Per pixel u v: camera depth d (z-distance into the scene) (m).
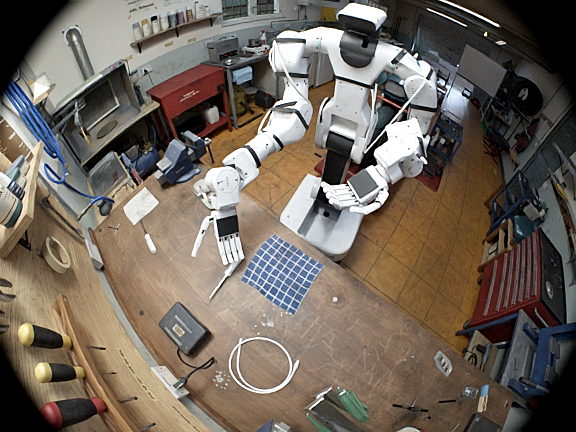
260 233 0.822
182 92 1.642
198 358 0.577
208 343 0.608
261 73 2.622
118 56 1.126
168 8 1.105
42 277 0.225
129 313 0.604
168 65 1.692
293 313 0.675
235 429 0.438
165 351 0.573
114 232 0.796
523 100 1.779
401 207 2.022
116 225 0.815
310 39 0.515
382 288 1.609
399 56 0.436
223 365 0.574
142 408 0.240
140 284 0.689
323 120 0.815
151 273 0.717
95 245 0.712
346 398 0.498
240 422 0.466
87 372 0.168
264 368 0.578
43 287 0.213
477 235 1.878
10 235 0.134
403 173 0.504
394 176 0.482
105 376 0.228
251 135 2.501
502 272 1.155
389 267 1.701
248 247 0.792
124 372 0.299
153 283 0.697
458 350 1.262
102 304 0.447
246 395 0.524
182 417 0.318
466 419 0.375
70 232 0.495
